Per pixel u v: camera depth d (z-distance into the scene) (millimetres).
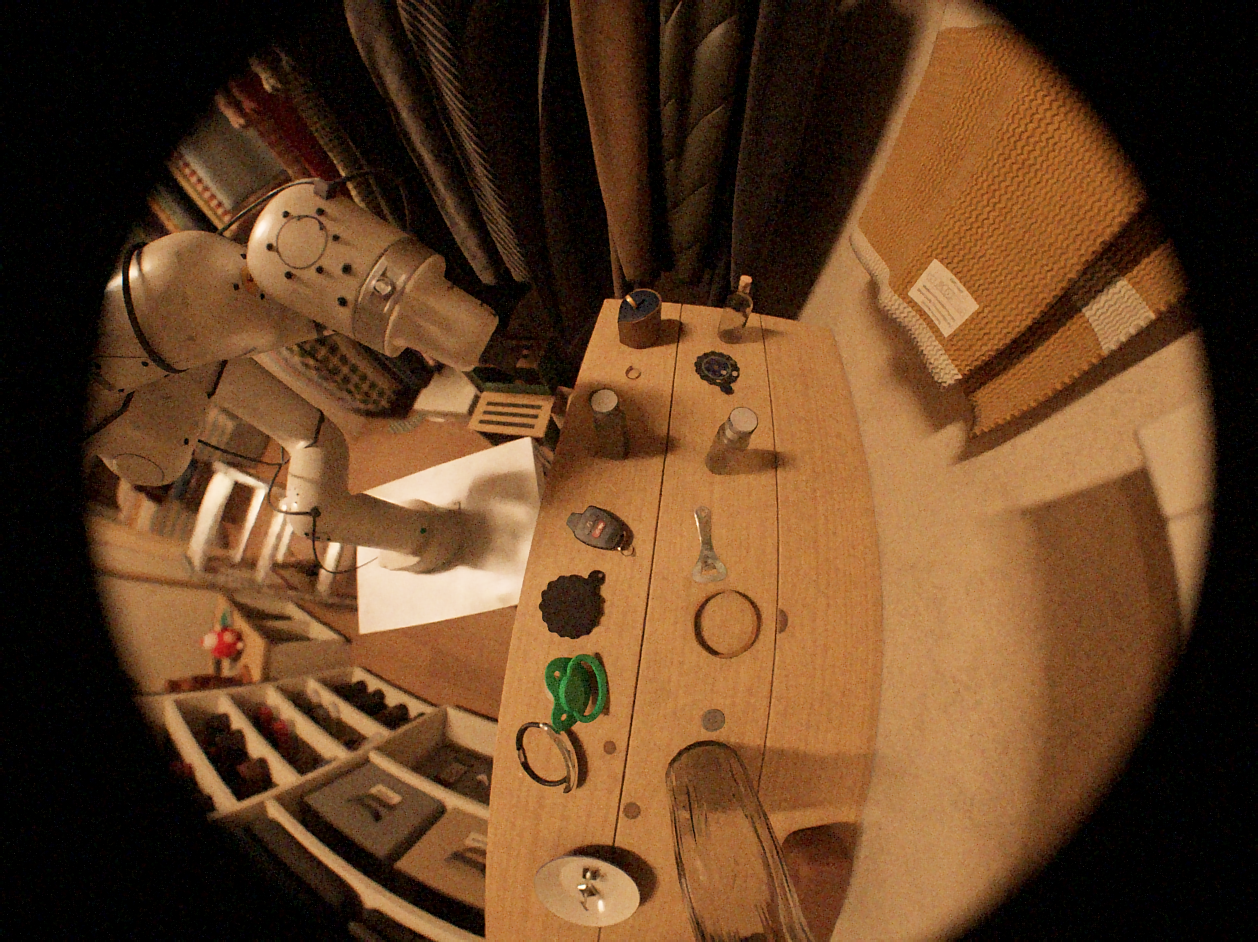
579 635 242
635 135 247
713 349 386
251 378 152
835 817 156
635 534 284
